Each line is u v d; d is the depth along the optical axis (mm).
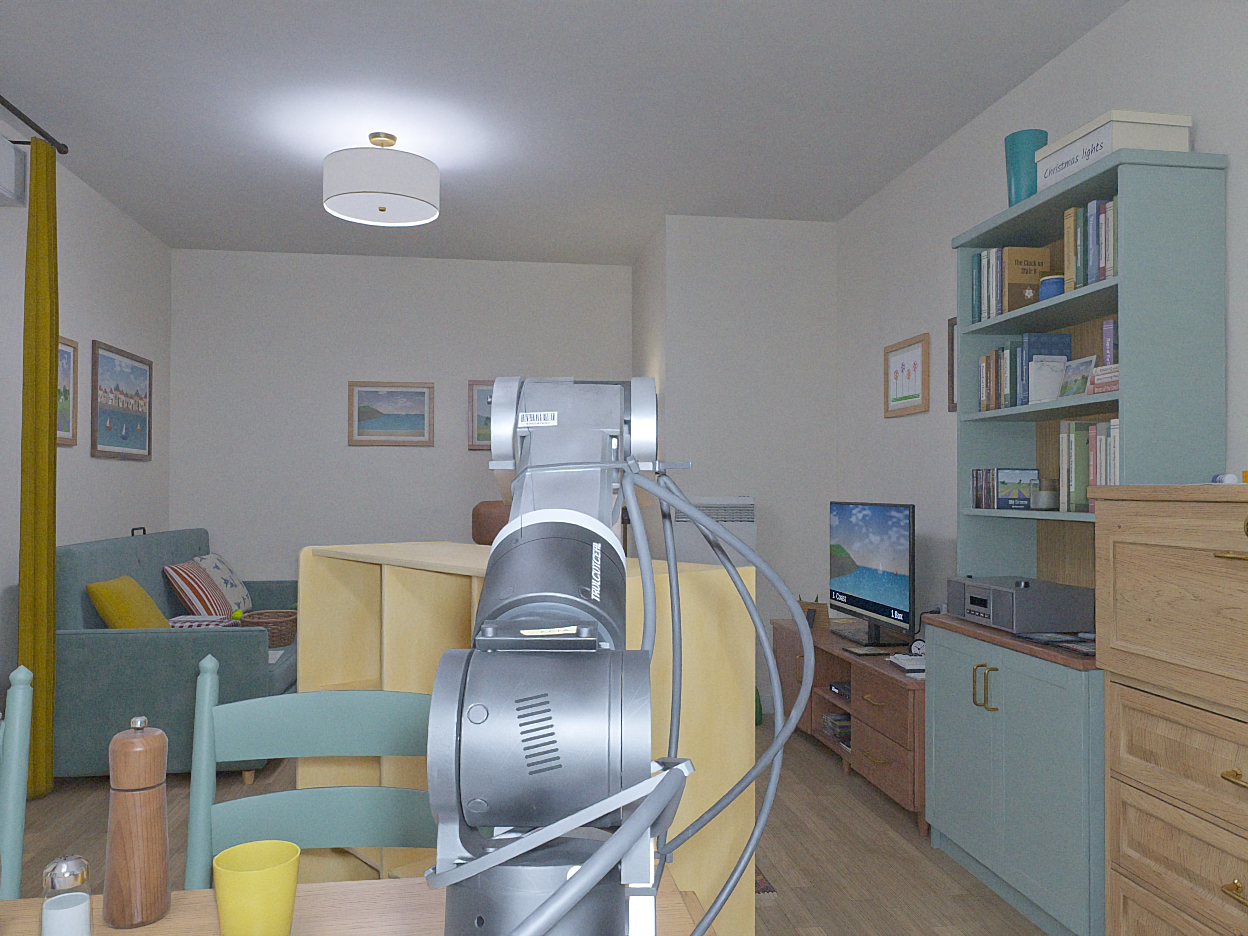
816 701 3969
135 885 824
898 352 4079
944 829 2859
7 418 3572
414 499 5592
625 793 280
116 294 4616
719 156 3885
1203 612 1766
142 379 4937
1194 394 2254
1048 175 2561
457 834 294
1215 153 2323
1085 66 2831
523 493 415
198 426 5423
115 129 3615
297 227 4969
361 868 2133
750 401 4760
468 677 298
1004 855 2536
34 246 3362
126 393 4718
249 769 3590
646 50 2947
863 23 2772
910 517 3462
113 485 4592
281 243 5296
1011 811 2504
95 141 3741
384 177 3469
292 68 3083
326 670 2081
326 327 5532
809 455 4800
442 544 2209
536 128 3590
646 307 5271
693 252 4727
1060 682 2287
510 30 2822
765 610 4757
